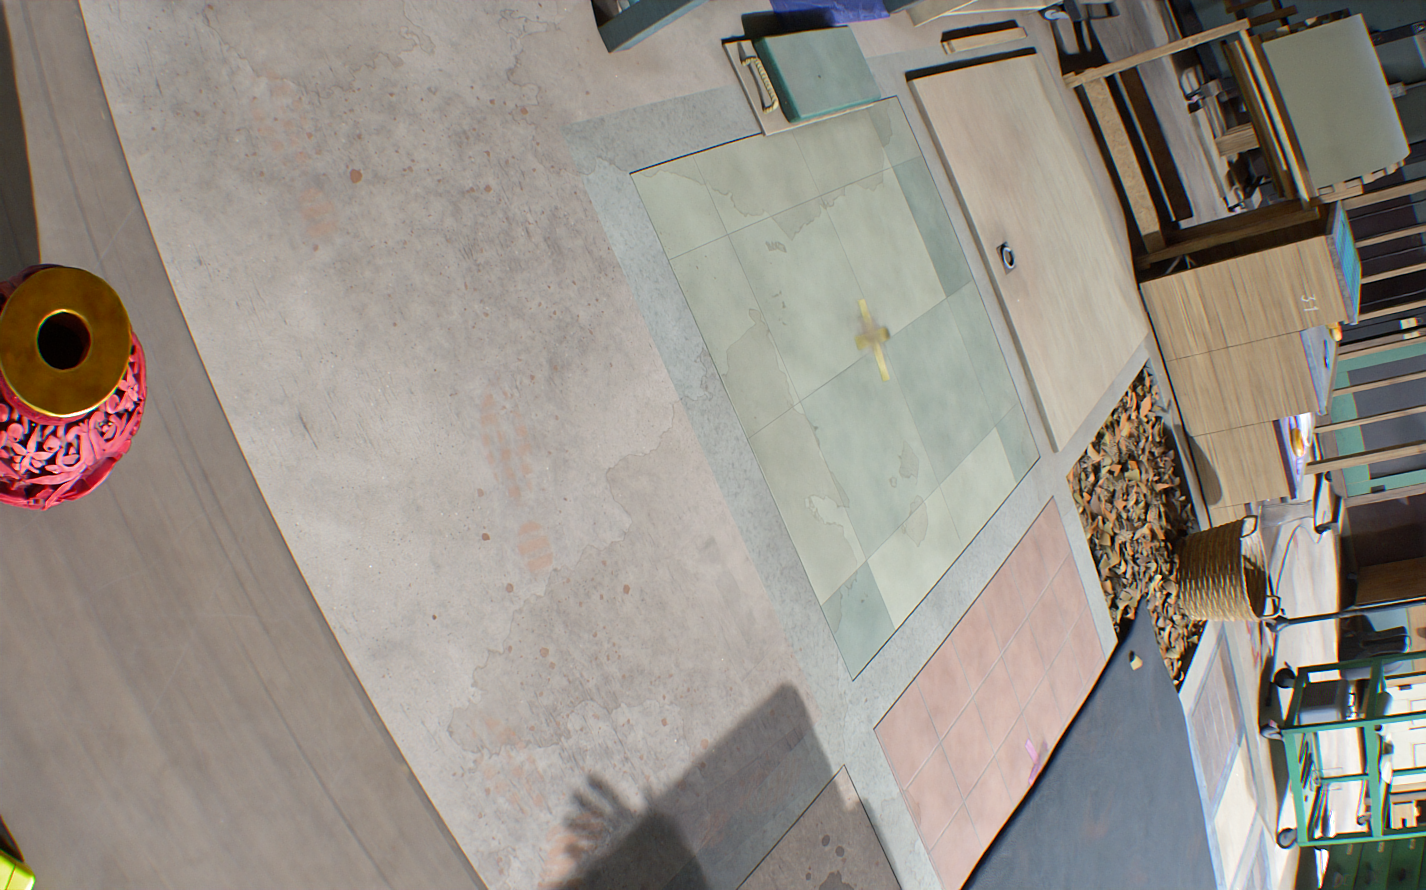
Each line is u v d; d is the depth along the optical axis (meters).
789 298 1.765
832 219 1.906
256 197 1.071
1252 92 2.819
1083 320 2.694
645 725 1.375
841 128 1.992
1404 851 3.827
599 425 1.408
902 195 2.117
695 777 1.424
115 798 0.172
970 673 1.997
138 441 0.190
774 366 1.704
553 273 1.390
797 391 1.737
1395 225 4.648
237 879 0.188
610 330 1.451
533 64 1.419
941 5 2.269
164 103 0.986
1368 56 2.546
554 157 1.424
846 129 2.005
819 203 1.884
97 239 0.187
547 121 1.424
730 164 1.712
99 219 0.188
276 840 0.197
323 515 1.085
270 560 0.210
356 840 0.212
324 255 1.132
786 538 1.653
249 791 0.195
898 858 1.735
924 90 2.259
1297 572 4.423
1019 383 2.361
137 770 0.177
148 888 0.172
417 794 0.226
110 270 0.189
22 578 0.166
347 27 1.187
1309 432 3.353
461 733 1.166
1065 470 2.475
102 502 0.182
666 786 1.382
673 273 1.565
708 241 1.637
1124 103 3.545
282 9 1.115
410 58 1.258
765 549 1.612
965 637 2.003
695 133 1.660
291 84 1.118
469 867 0.232
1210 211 4.238
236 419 1.022
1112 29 3.701
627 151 1.535
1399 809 5.511
